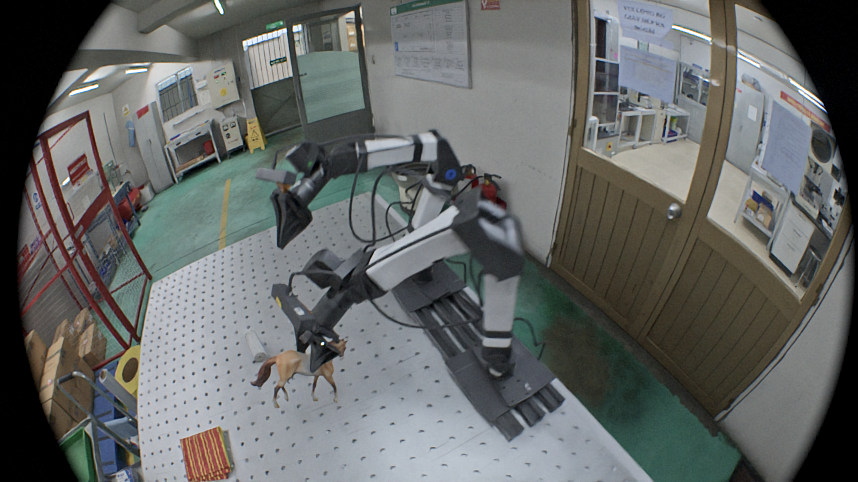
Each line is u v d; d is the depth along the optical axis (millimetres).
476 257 472
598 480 535
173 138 4022
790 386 580
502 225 493
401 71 2774
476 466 607
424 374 805
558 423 665
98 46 494
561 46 1276
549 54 1371
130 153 3657
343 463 618
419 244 500
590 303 1885
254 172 4000
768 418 693
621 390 1403
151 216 3519
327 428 688
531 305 1916
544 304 1914
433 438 668
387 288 563
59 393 615
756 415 785
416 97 2800
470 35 1794
